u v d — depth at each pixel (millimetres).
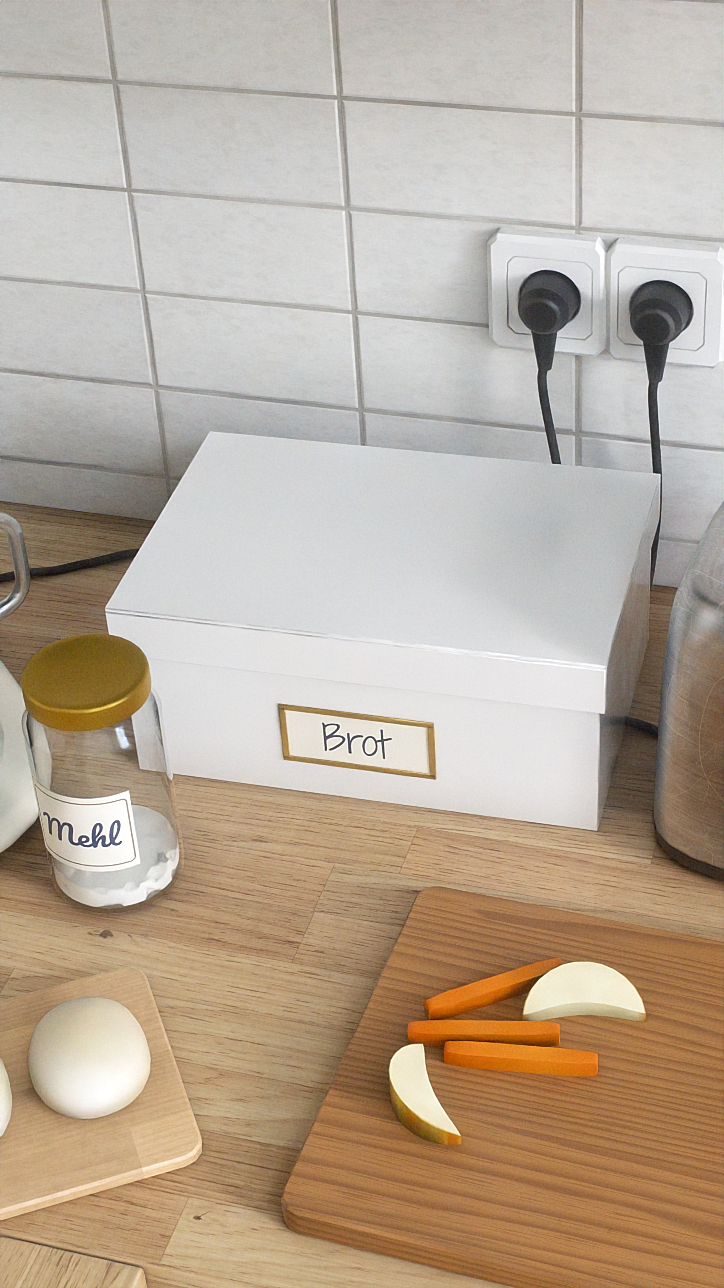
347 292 1434
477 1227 1063
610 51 1281
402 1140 1108
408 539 1337
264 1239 1087
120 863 1249
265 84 1361
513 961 1203
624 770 1351
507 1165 1092
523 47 1296
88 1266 1080
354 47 1328
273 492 1387
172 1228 1096
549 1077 1136
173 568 1327
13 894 1295
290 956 1241
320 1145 1109
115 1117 1144
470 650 1245
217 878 1296
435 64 1319
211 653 1298
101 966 1244
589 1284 1034
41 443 1589
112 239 1464
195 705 1333
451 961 1206
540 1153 1097
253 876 1295
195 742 1352
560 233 1362
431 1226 1065
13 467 1610
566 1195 1075
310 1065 1176
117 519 1606
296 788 1353
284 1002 1213
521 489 1373
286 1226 1092
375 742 1312
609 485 1371
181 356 1505
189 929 1263
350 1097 1133
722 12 1248
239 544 1343
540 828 1314
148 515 1599
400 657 1261
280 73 1353
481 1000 1174
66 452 1587
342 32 1325
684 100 1286
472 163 1351
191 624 1288
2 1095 1130
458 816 1326
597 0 1265
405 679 1271
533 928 1222
